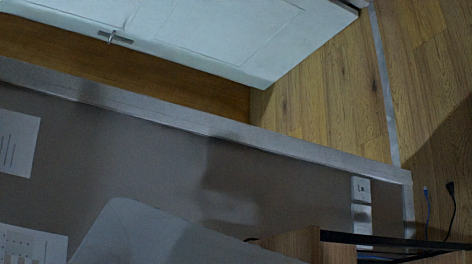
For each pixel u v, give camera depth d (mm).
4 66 878
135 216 90
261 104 2705
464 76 1358
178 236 90
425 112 1504
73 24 2104
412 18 1660
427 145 1461
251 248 101
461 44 1392
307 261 726
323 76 2173
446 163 1360
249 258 94
